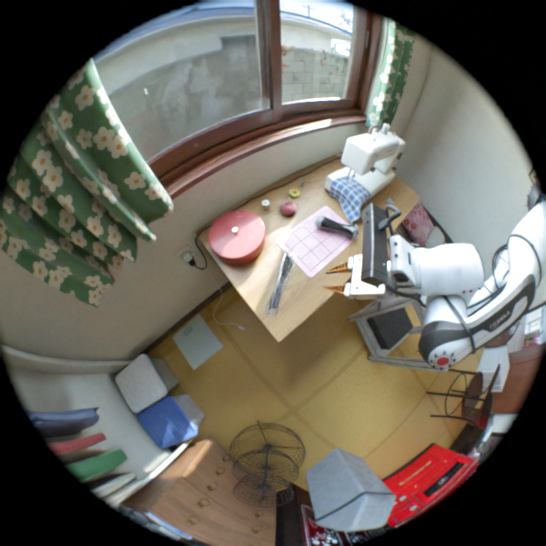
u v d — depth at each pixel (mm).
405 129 989
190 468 465
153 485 242
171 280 759
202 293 1082
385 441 808
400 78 272
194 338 1161
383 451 764
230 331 1203
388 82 303
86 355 545
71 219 192
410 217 1169
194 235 658
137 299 660
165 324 1026
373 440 834
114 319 608
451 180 938
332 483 492
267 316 528
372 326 1006
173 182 429
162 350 1148
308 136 588
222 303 1271
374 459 742
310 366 1107
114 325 631
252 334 1194
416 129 901
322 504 331
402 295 253
